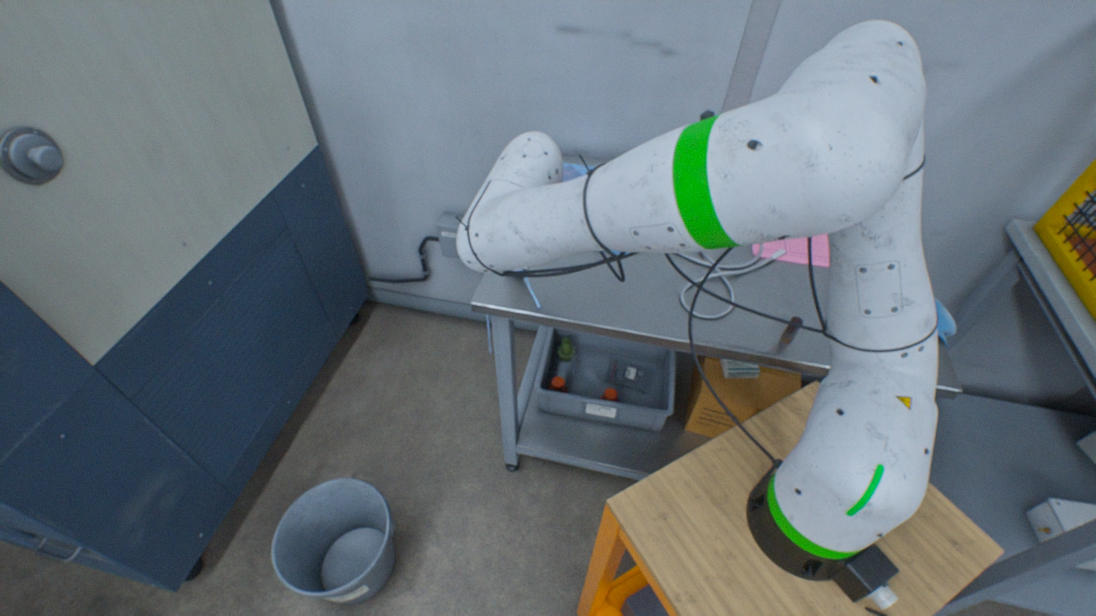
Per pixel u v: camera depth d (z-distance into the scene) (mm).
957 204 1272
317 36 1343
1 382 698
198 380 1249
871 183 372
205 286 1213
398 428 1724
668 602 714
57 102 845
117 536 1099
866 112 369
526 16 1188
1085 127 1089
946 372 910
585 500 1561
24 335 715
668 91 1236
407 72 1357
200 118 1118
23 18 781
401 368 1891
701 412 1429
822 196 385
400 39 1297
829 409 643
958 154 1187
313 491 1321
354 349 1950
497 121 1400
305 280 1594
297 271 1550
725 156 424
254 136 1281
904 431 590
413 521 1516
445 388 1833
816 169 377
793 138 385
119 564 1119
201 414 1280
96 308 968
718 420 1432
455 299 1998
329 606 1364
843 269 626
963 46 1036
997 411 1572
